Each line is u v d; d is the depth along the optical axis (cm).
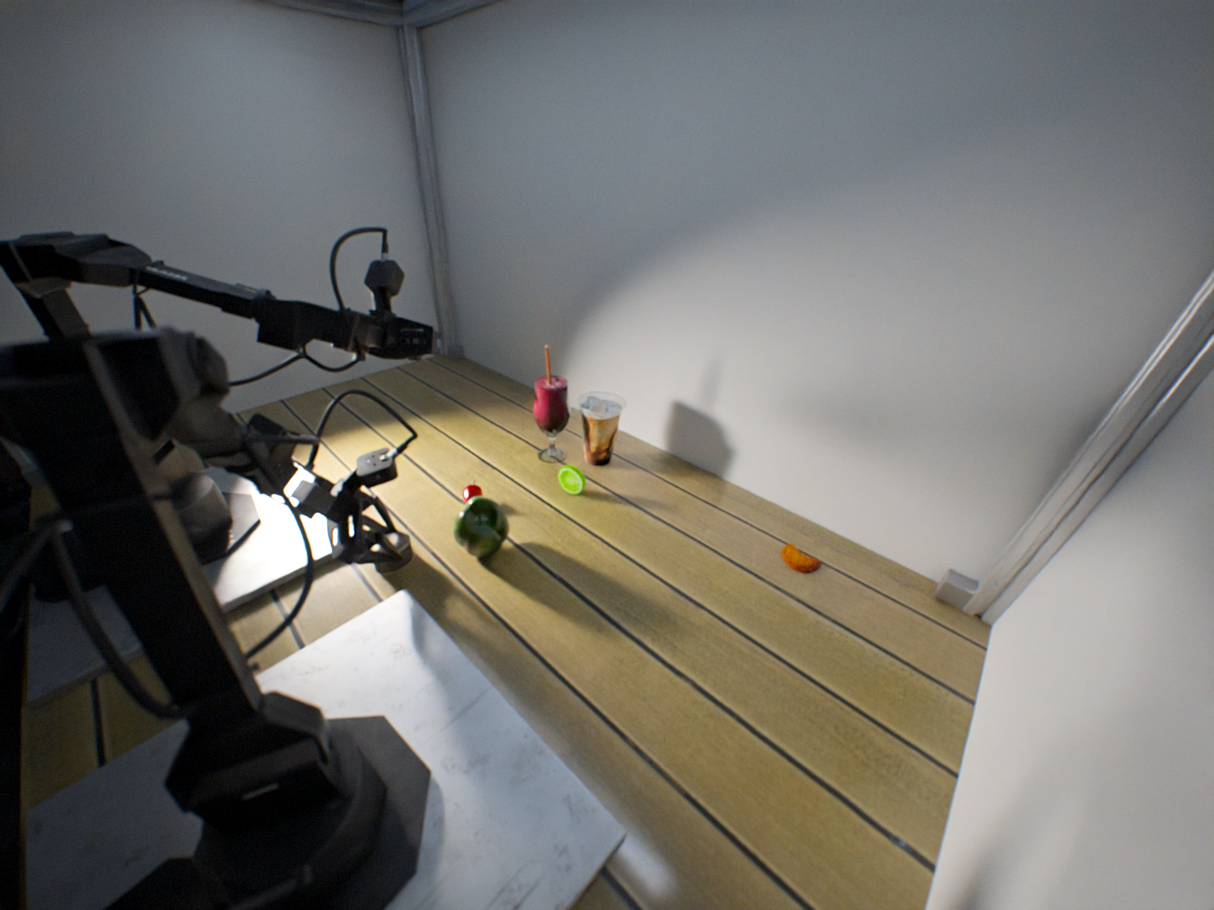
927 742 49.4
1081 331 47.7
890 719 51.6
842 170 57.5
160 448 68.0
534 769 45.4
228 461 42.3
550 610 64.1
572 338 106.9
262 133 91.9
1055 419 52.2
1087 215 44.0
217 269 96.4
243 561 67.7
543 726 50.6
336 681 52.4
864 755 48.3
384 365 134.7
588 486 88.8
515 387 126.5
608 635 60.9
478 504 68.4
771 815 43.5
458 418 110.7
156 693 51.6
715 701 53.4
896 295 59.0
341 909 35.0
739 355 78.9
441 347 145.5
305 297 111.6
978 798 39.9
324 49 92.9
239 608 62.4
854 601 66.4
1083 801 27.2
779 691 54.5
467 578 68.6
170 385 24.0
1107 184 42.2
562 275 101.0
